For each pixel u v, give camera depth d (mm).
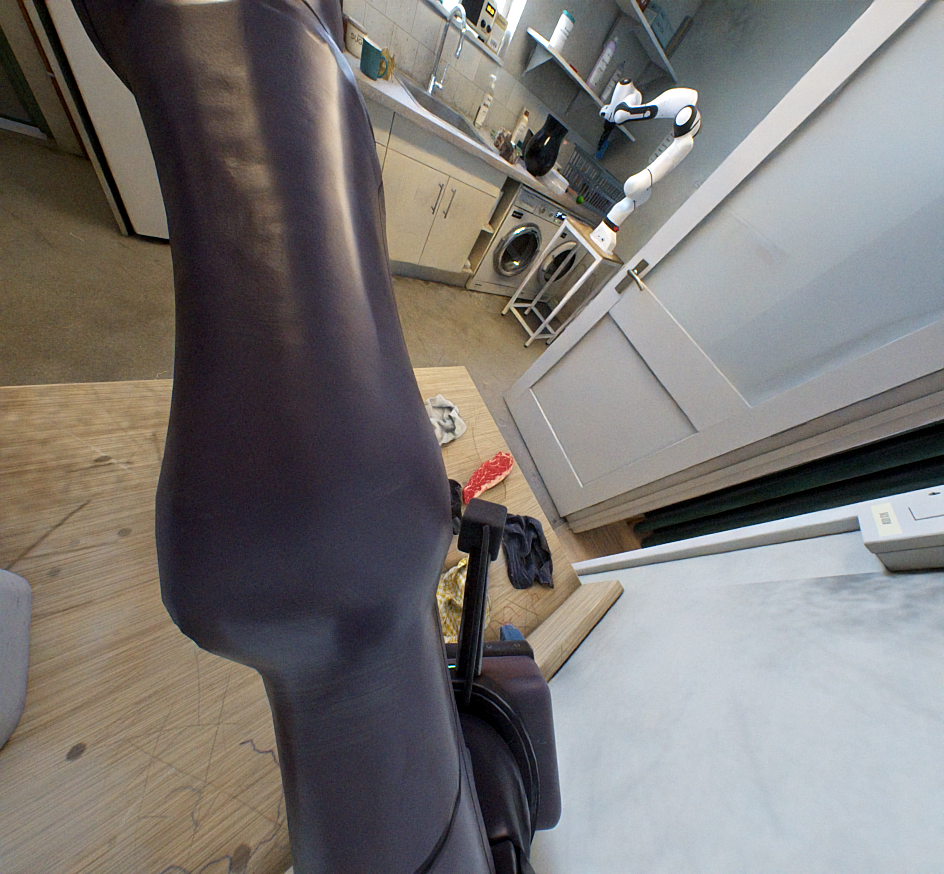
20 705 192
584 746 211
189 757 216
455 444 494
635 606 361
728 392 1031
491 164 1703
